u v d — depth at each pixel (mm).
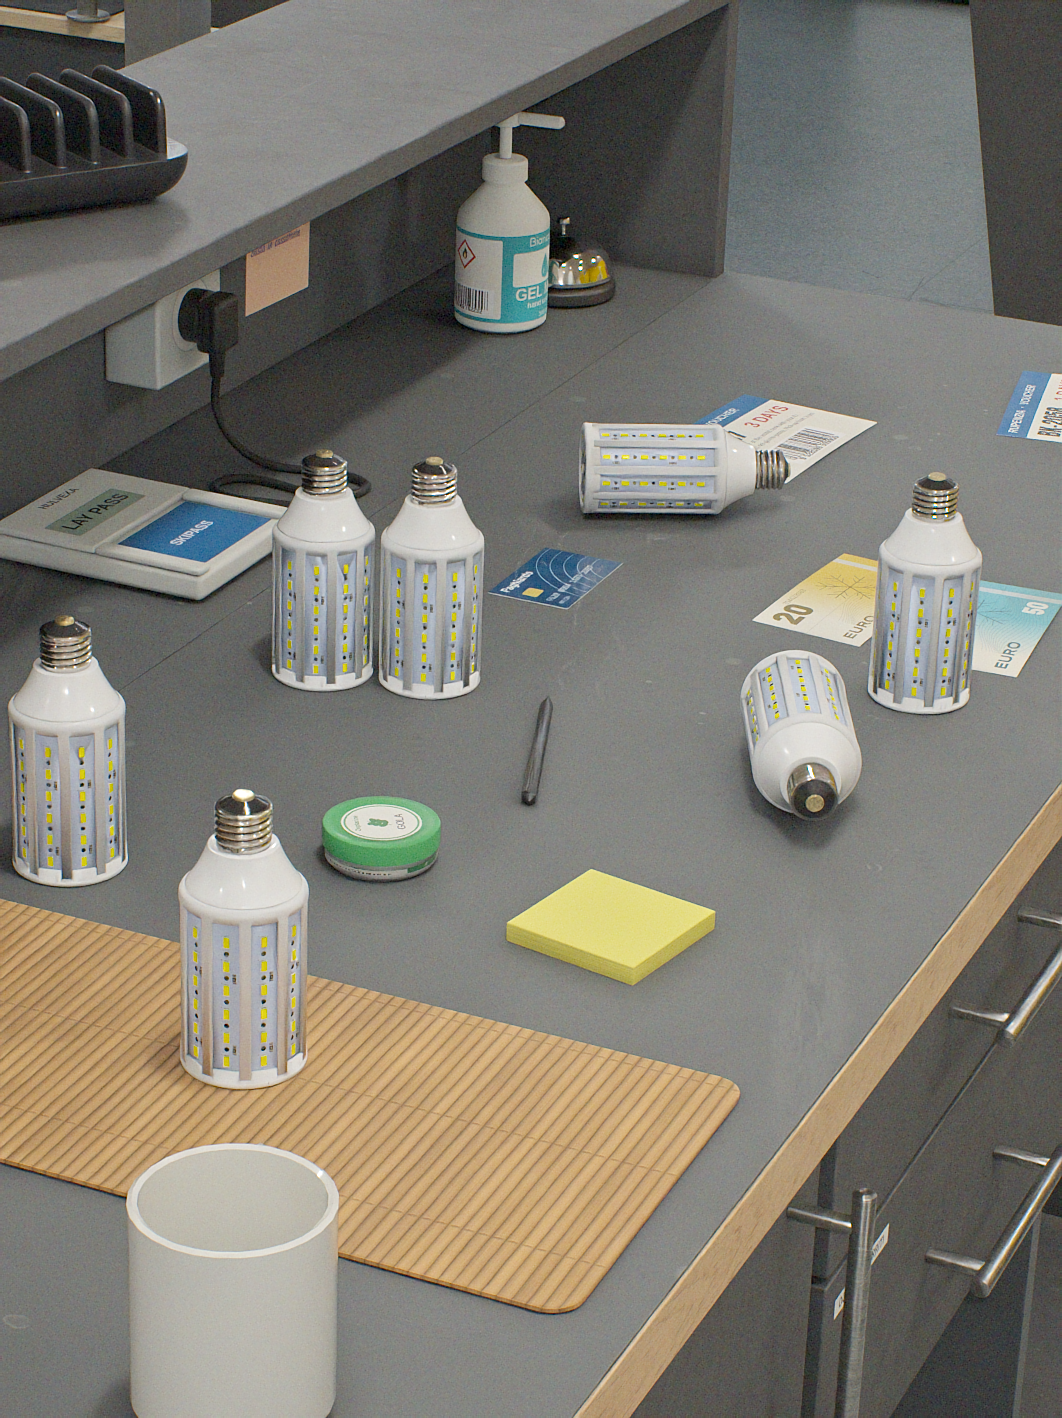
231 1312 1324
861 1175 1845
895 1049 1731
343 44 2447
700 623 2136
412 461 2378
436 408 2478
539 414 2474
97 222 2034
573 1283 1470
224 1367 1334
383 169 2195
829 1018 1691
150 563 2135
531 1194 1532
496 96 2332
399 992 1701
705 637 2116
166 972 1705
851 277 5741
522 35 2490
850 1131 1807
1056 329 2692
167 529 2192
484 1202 1525
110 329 2313
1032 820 1905
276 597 2015
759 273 5744
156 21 4849
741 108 6717
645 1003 1699
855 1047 1667
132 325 2305
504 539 2252
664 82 2741
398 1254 1486
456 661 2015
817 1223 1722
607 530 2273
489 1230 1505
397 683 2019
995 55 4104
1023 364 2612
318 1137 1570
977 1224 2117
